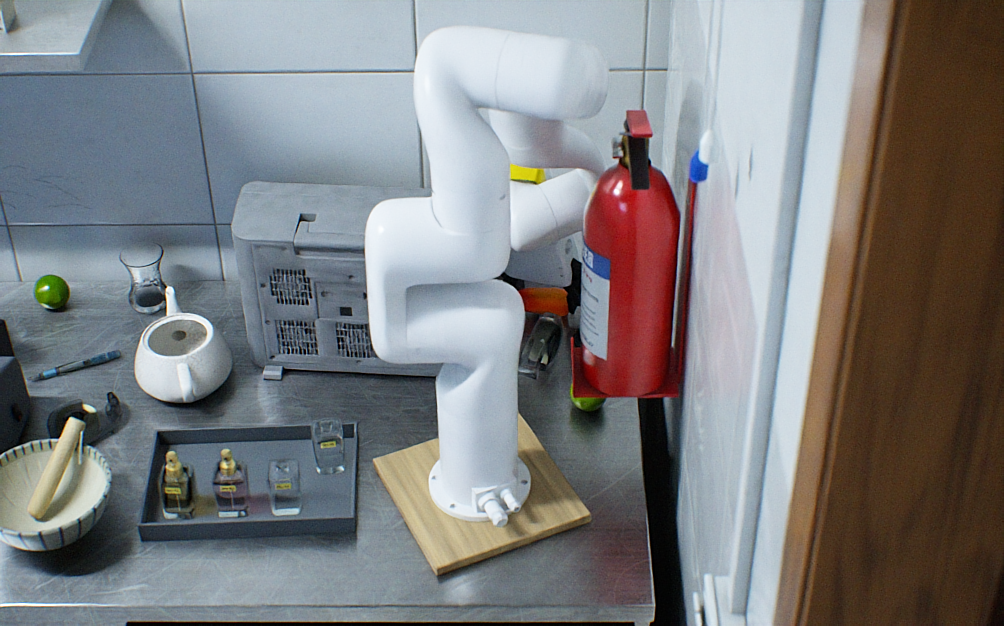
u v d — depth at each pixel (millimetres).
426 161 2203
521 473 1979
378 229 1708
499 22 2066
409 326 1763
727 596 1393
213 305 2289
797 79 1042
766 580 1258
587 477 2007
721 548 1547
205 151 2196
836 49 968
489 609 1848
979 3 785
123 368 2183
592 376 1921
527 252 2139
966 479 993
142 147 2193
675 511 2018
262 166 2211
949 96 819
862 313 910
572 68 1630
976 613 1073
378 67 2110
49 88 2135
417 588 1867
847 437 971
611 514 1956
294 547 1920
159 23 2071
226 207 2255
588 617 1855
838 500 1006
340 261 2043
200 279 2337
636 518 1950
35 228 2282
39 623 1935
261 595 1862
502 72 1638
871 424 964
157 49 2096
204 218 2268
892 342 923
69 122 2168
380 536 1933
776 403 1206
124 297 2306
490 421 1848
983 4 786
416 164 2206
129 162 2209
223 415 2106
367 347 2152
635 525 1941
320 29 2075
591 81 1690
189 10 2059
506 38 1650
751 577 1342
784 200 1102
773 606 1223
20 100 2147
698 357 1745
